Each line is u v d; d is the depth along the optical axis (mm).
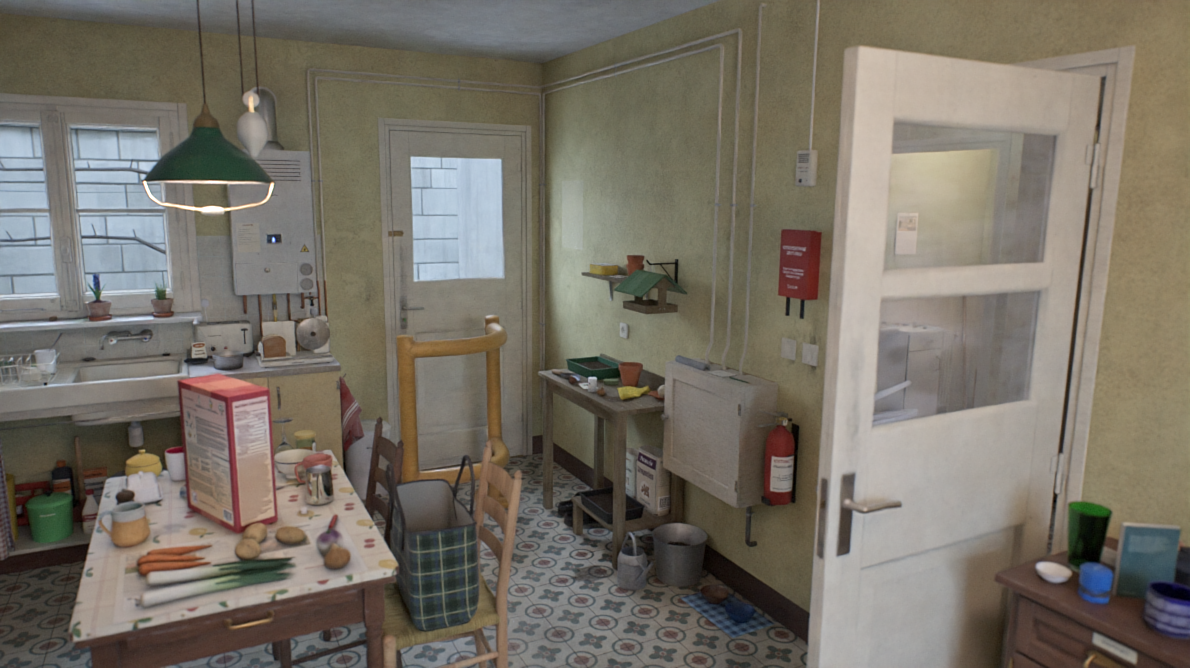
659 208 3855
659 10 3519
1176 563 1743
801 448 3067
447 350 3748
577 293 4728
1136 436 1970
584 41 4242
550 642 3102
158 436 4283
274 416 3986
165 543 2233
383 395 4817
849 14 2701
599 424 4483
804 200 2958
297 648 3044
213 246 4262
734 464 3154
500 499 4466
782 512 3194
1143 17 1890
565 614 3311
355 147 4518
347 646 2698
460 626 2392
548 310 5125
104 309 3941
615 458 3630
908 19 2488
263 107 4112
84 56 3871
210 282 4283
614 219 4262
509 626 3214
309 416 4065
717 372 3323
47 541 3666
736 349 3389
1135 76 1915
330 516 2432
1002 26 2210
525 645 3080
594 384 3867
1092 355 2044
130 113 3986
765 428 3169
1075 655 1699
